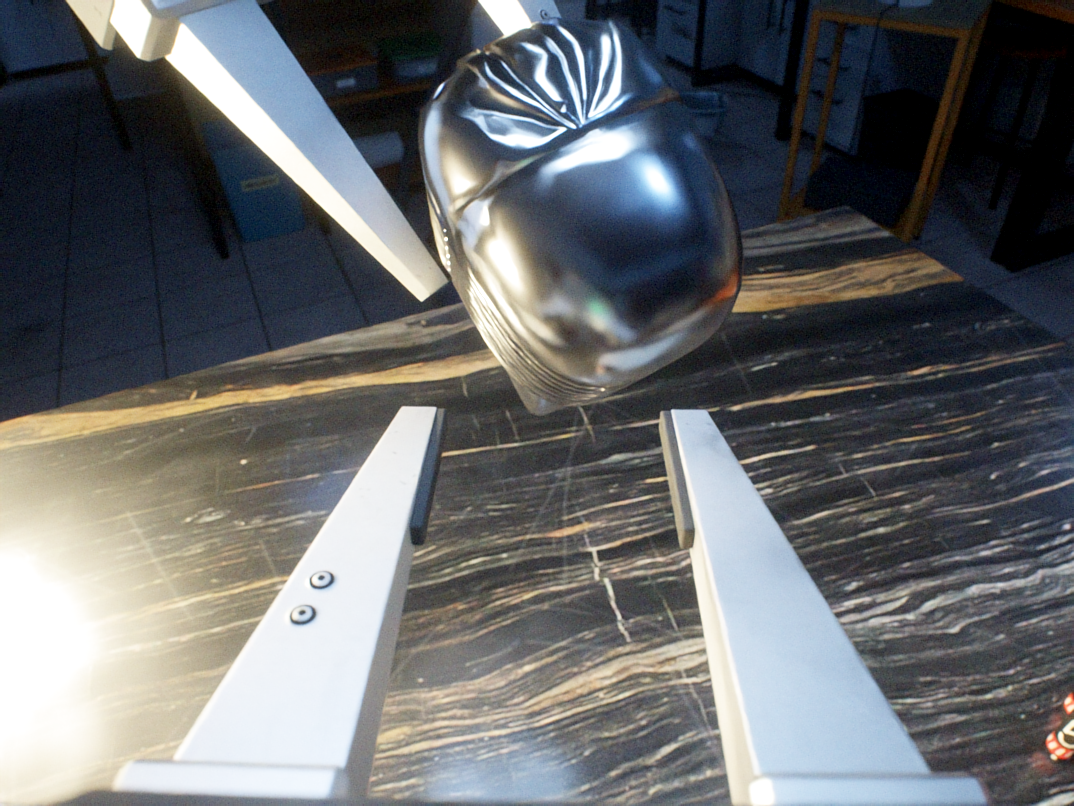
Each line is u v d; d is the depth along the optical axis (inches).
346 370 28.91
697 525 4.60
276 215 109.80
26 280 105.36
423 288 6.87
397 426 5.47
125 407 27.75
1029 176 91.34
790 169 95.96
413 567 21.89
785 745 3.31
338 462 25.21
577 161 5.70
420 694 18.93
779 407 26.46
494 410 26.88
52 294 102.21
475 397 27.45
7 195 127.21
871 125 113.95
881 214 95.08
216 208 117.07
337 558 4.31
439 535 22.74
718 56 153.68
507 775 17.35
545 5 8.72
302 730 3.37
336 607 4.00
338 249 108.20
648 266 5.82
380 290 99.59
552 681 19.08
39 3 167.97
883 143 113.00
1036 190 91.05
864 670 3.65
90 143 143.24
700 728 18.01
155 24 5.90
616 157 5.73
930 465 24.13
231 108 6.41
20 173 134.05
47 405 84.33
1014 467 23.92
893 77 115.05
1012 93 120.42
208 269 105.45
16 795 17.27
